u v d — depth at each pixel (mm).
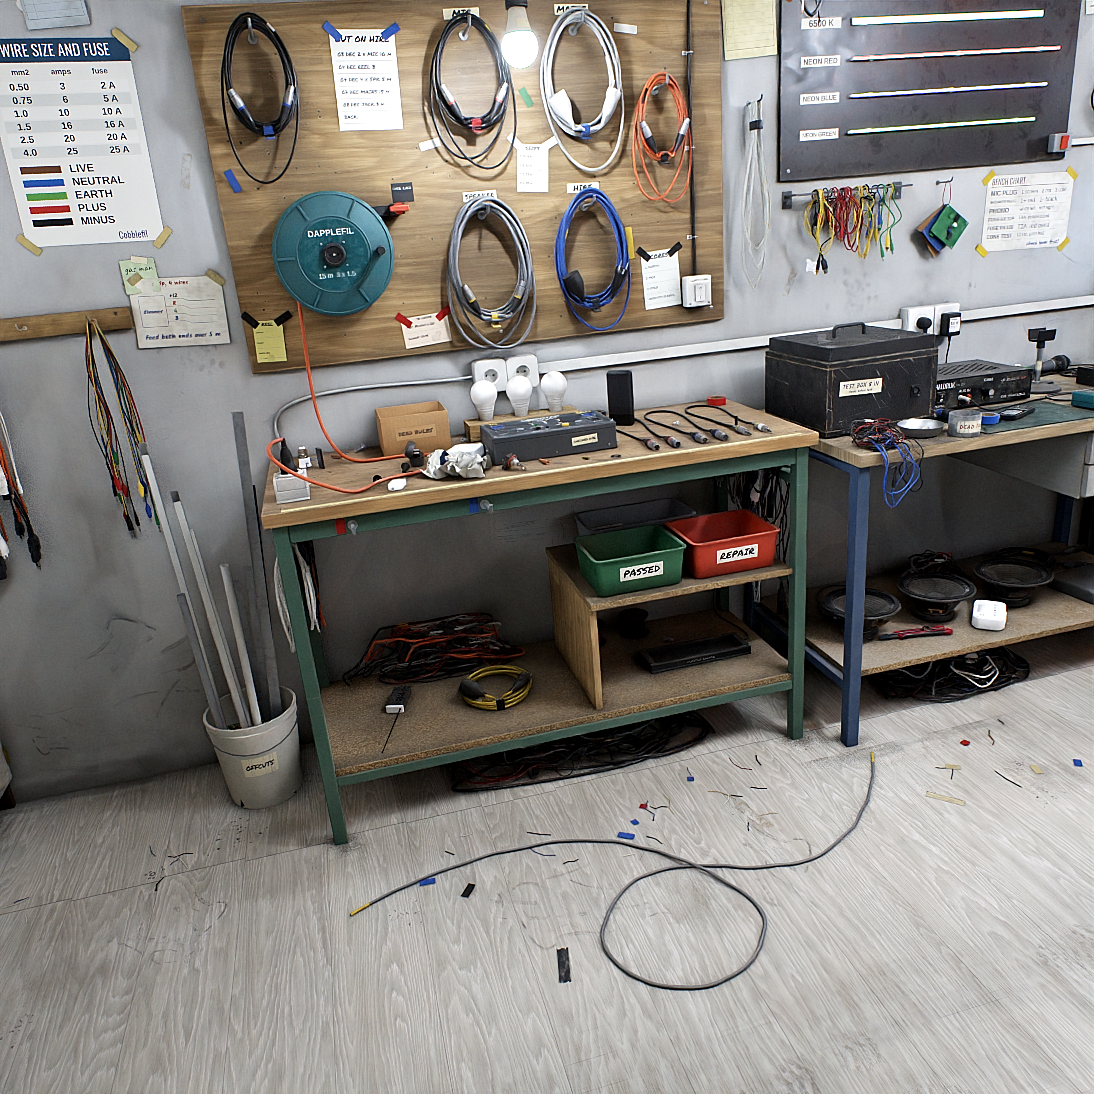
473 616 2569
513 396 2282
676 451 2016
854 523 2112
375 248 2045
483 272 2254
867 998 1592
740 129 2323
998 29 2400
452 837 2112
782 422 2198
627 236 2317
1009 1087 1413
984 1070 1444
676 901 1855
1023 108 2490
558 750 2329
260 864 2077
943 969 1637
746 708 2543
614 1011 1611
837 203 2380
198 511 2279
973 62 2411
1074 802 2043
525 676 2311
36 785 2398
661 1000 1625
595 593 2166
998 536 2965
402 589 2488
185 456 2229
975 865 1880
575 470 1950
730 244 2414
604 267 2328
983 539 2953
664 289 2386
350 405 2292
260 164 2051
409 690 2359
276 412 2251
